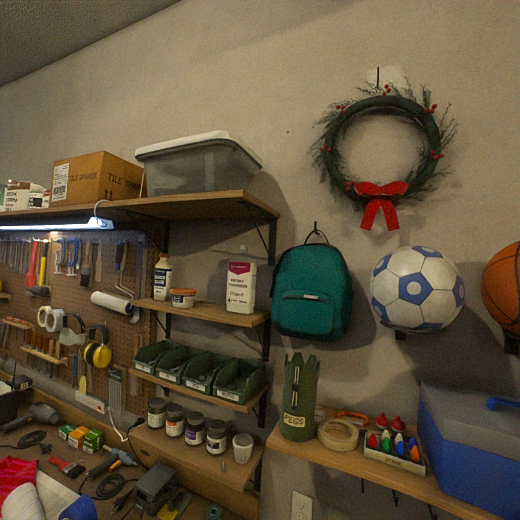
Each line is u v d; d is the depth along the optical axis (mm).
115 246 1109
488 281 508
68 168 919
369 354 735
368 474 504
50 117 1507
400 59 738
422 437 592
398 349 705
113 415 1138
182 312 776
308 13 864
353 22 800
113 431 1069
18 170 1631
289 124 871
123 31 1272
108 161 874
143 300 874
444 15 699
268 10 930
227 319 715
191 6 1090
